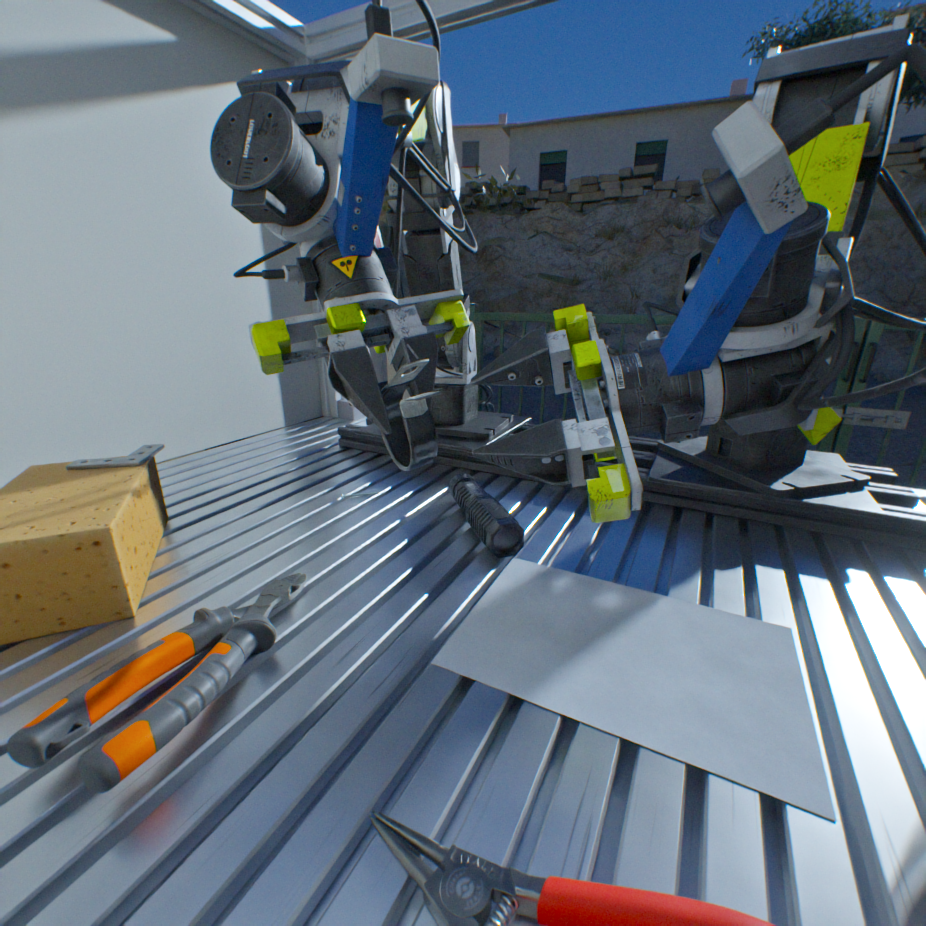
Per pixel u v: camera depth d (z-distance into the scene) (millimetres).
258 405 804
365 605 357
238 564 412
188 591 373
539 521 510
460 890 176
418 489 583
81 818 210
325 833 204
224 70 661
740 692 278
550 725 257
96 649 311
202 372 705
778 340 250
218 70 653
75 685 282
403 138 341
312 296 353
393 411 360
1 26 462
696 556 428
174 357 664
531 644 316
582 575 396
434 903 173
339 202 310
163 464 662
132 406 626
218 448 735
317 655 313
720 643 318
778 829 216
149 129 590
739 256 218
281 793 221
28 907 182
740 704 270
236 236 717
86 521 325
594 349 310
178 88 612
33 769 233
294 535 463
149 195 603
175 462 671
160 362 649
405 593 372
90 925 174
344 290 330
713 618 343
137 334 617
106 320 583
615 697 274
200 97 638
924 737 250
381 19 233
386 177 299
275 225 322
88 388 578
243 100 276
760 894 184
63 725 226
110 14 537
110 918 179
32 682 284
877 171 370
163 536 468
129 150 575
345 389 338
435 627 333
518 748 243
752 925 158
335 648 313
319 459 691
